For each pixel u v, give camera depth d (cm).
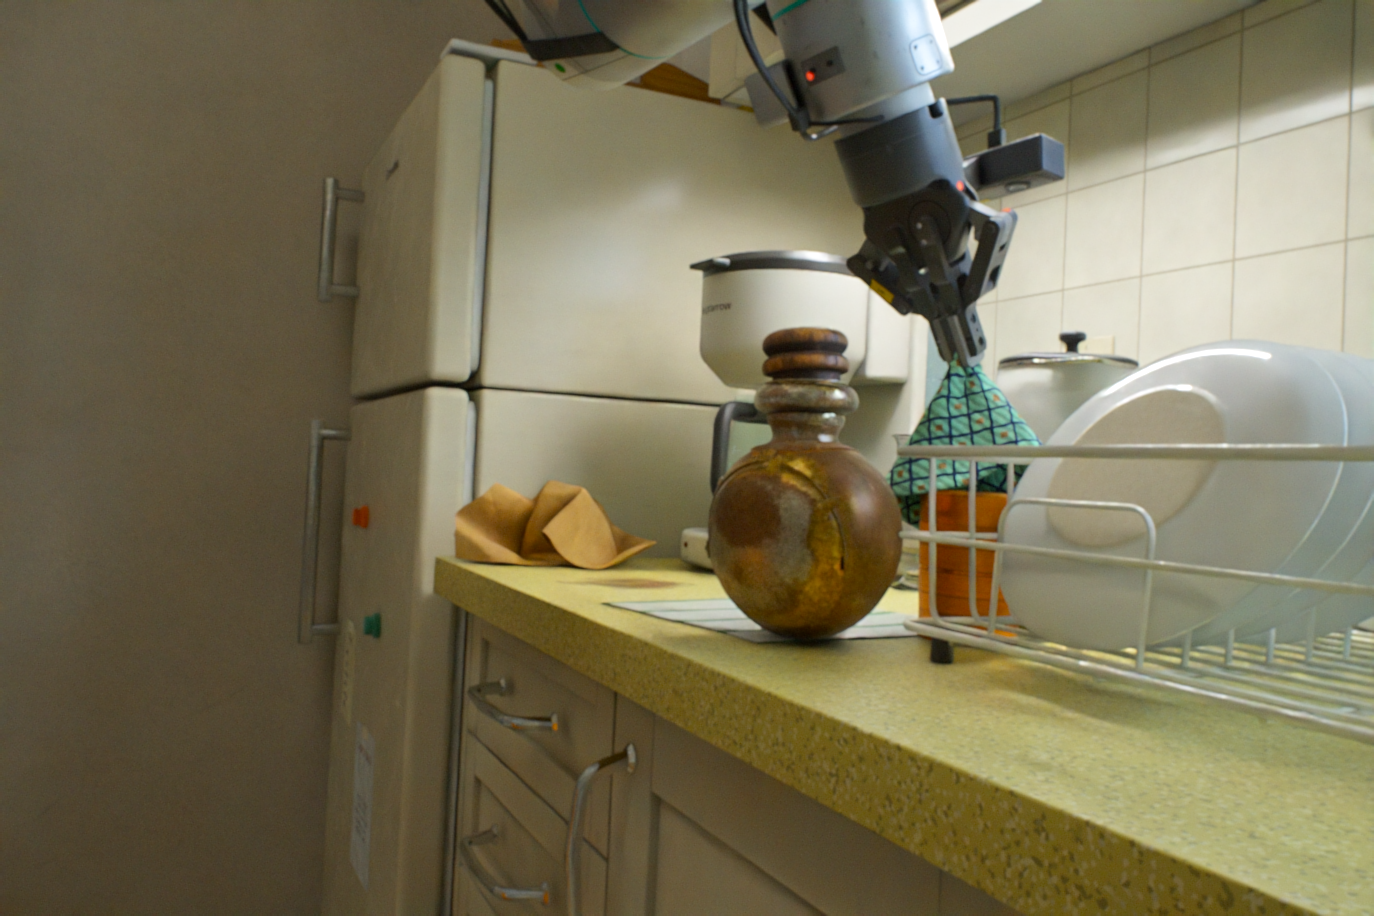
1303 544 50.8
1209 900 30.6
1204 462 53.5
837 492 65.2
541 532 115.5
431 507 122.9
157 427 167.1
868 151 69.5
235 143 171.8
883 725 46.8
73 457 162.2
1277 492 50.1
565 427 129.7
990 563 70.4
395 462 136.2
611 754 81.5
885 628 77.3
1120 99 115.6
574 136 130.2
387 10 181.9
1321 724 40.1
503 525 116.2
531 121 127.9
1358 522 50.2
